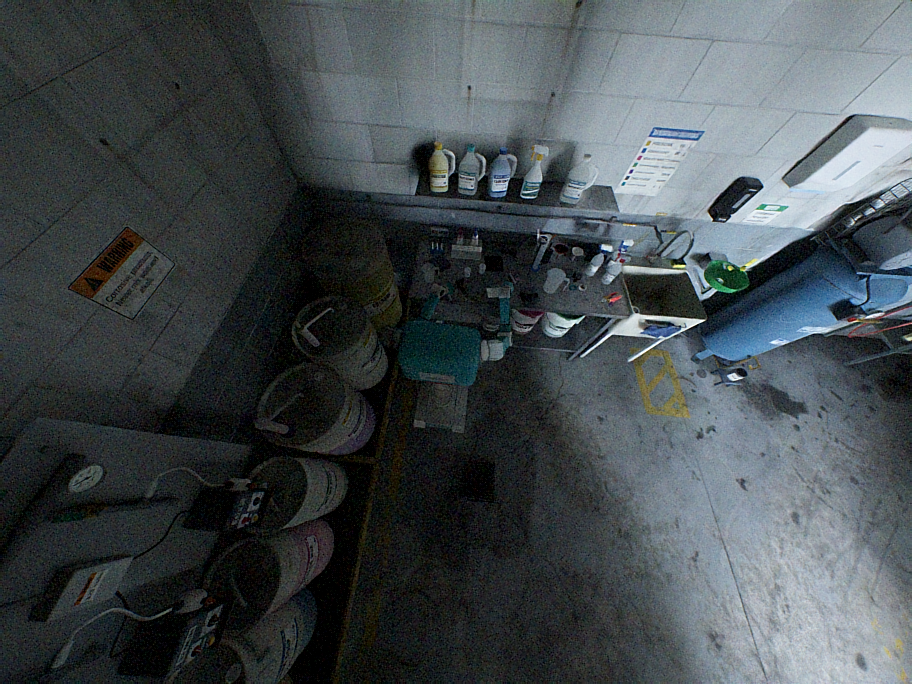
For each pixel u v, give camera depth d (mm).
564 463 2196
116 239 894
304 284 1992
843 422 2442
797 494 2150
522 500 2062
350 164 1672
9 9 658
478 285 1889
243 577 1210
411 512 2000
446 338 1274
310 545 1487
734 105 1278
